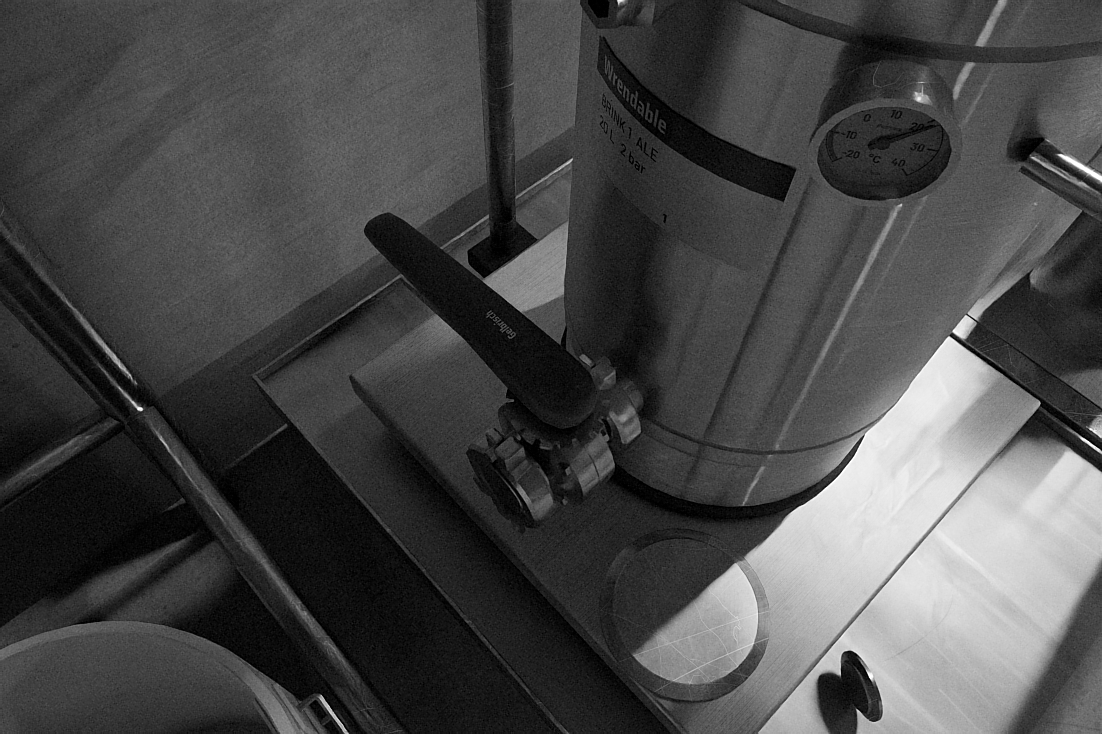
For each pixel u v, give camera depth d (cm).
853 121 25.9
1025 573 67.5
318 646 56.3
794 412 46.9
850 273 35.9
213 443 83.7
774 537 60.7
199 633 79.1
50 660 49.2
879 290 37.0
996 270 40.0
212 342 73.8
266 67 58.9
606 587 58.1
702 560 58.9
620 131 37.0
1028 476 71.9
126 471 77.0
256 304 74.6
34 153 51.1
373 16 62.7
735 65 29.5
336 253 77.8
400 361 67.7
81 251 58.1
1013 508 70.4
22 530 72.4
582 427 45.1
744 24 28.1
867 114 25.5
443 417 65.2
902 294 37.5
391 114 70.9
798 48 27.7
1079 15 25.1
